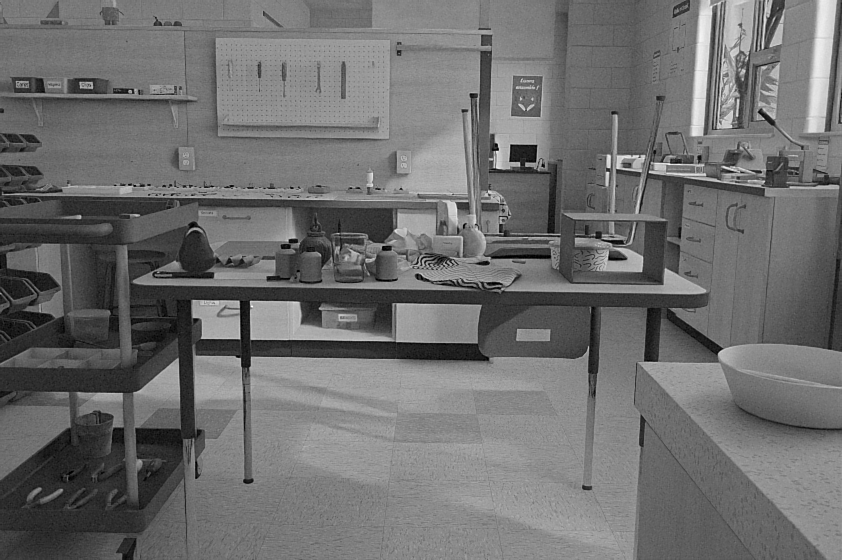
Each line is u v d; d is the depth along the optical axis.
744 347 0.511
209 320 3.686
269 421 2.910
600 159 6.291
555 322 2.499
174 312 4.354
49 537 2.040
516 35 7.705
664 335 4.331
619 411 3.076
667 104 6.550
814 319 3.263
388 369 3.603
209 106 4.174
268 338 3.695
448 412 3.036
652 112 6.985
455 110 4.159
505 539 2.064
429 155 4.198
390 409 3.061
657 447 0.522
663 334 4.354
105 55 4.140
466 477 2.445
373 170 4.215
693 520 0.450
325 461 2.552
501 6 7.664
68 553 1.963
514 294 1.618
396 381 3.422
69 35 4.127
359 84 4.115
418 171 4.212
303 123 4.053
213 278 1.712
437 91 4.145
